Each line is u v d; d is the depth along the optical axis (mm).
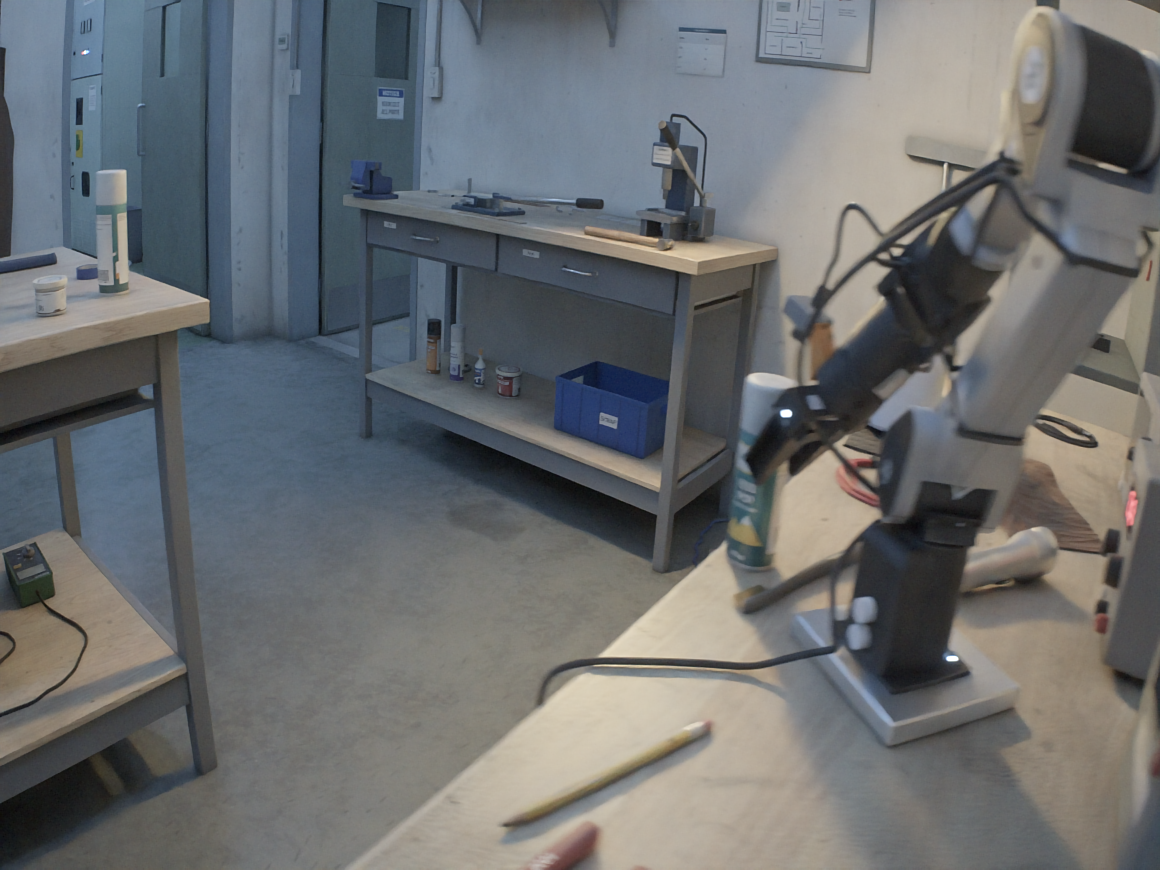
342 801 1640
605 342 3420
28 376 1169
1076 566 810
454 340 3375
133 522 2590
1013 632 680
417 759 1789
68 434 1906
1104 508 976
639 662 602
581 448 2868
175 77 4499
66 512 1936
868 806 482
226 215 4443
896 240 434
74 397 1255
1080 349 402
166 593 2242
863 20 2528
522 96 3442
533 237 2671
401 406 3321
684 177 2723
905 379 625
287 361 4406
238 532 2628
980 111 2363
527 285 3615
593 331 3446
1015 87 379
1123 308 2191
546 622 2356
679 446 2585
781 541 816
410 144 5230
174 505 1469
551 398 3340
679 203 2754
